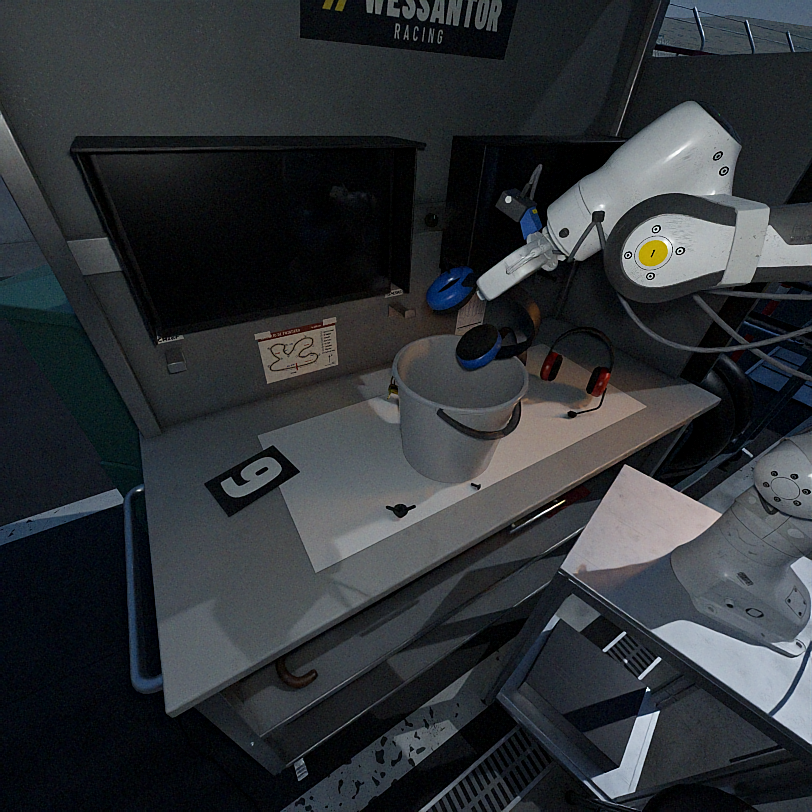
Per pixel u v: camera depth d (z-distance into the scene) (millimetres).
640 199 424
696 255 344
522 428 1009
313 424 988
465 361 740
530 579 1565
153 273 698
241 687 926
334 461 893
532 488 856
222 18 613
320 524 762
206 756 1219
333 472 867
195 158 636
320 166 738
